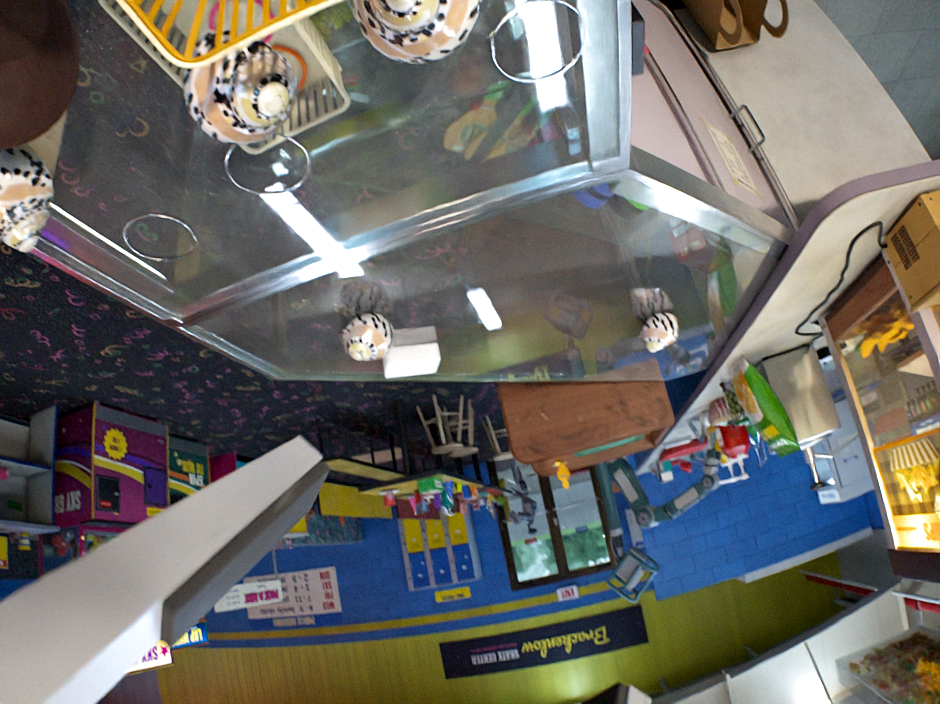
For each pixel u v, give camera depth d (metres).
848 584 5.100
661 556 5.472
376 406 4.378
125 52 1.037
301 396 3.768
